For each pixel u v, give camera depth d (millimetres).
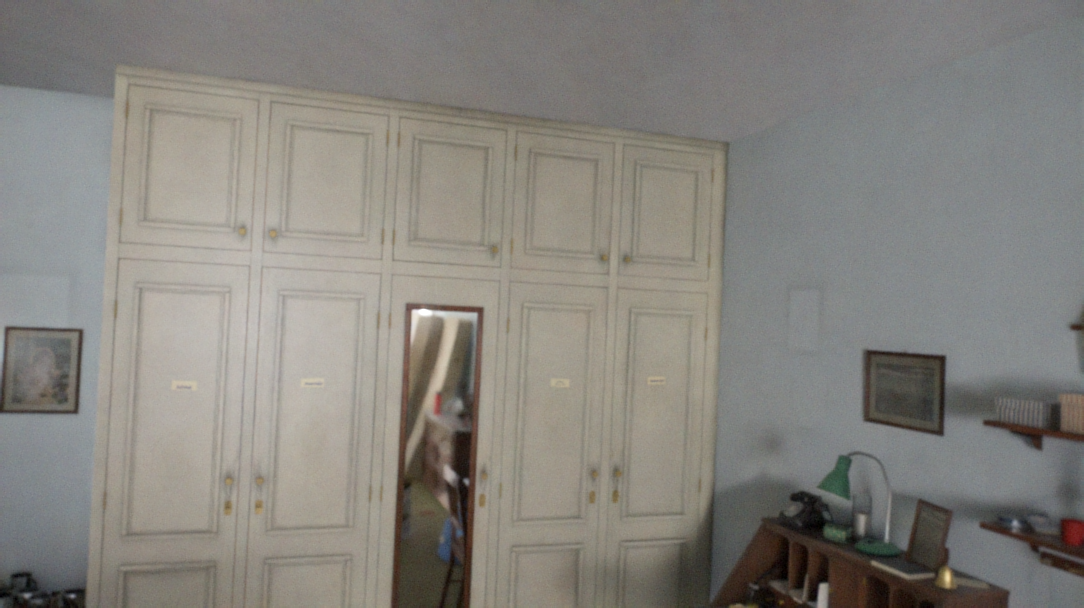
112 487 3206
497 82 3244
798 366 3473
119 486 3214
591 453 3856
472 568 3667
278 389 3398
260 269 3387
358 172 3515
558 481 3798
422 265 3604
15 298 3642
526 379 3753
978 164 2632
